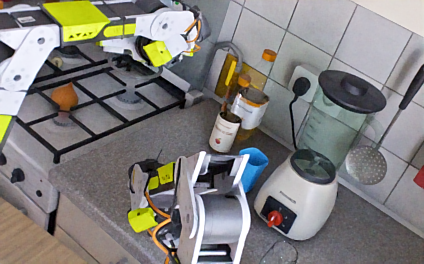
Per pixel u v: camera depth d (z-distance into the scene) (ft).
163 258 3.356
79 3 2.543
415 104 4.047
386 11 2.904
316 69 4.443
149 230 2.781
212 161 2.002
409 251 4.148
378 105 3.356
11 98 2.400
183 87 5.159
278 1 4.473
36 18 2.342
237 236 1.906
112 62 4.658
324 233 4.024
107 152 4.058
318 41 4.368
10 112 2.445
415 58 3.938
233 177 2.021
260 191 3.912
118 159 4.028
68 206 3.970
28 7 2.392
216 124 4.326
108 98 4.899
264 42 4.684
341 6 4.153
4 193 4.338
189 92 5.094
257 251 3.654
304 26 4.401
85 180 3.732
